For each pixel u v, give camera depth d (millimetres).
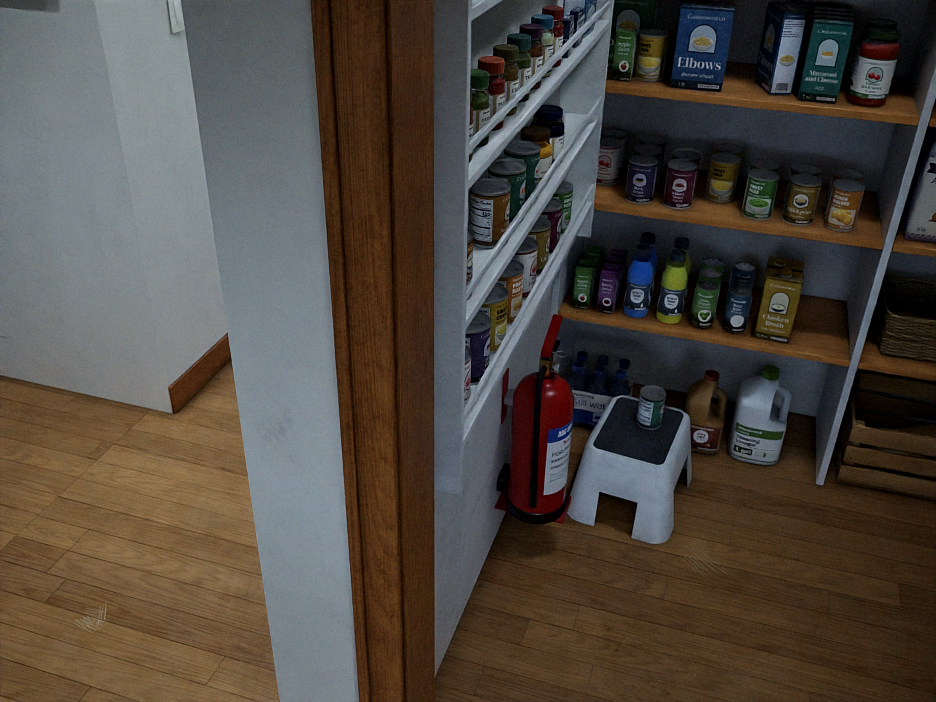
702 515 2508
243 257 1071
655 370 3009
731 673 2062
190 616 2177
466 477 1986
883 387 2748
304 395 1151
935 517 2516
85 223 2584
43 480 2587
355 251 1000
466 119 1169
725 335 2506
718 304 2655
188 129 2679
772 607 2230
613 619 2190
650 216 2377
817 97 2136
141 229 2552
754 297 2695
